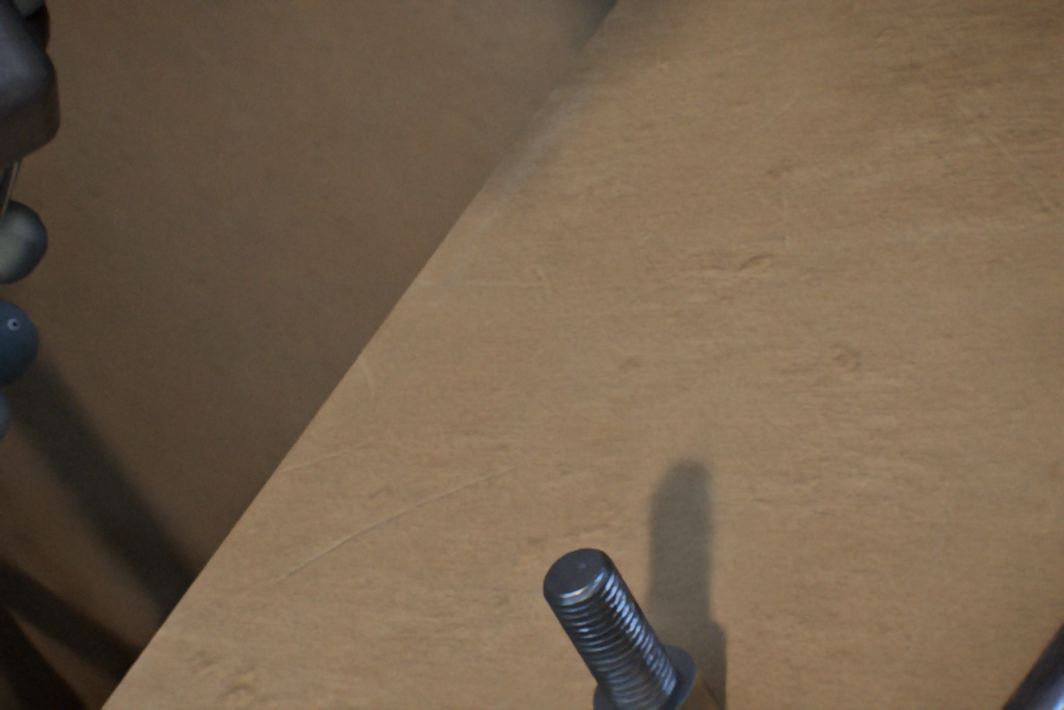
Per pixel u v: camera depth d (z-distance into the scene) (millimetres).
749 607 648
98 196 1558
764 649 633
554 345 794
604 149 882
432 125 1345
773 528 670
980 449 656
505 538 722
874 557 641
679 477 707
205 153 1465
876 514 655
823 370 717
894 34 853
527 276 836
